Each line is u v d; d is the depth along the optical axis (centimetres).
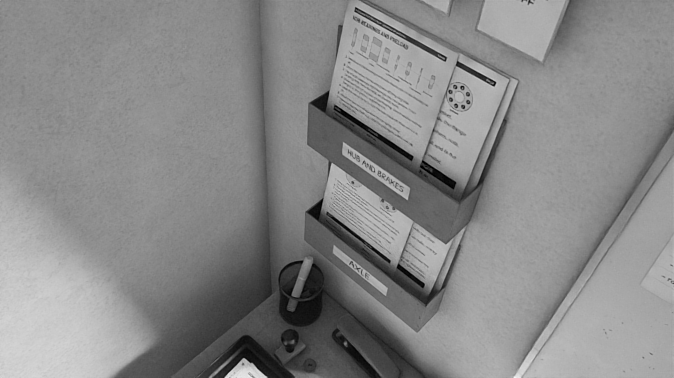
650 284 57.9
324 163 91.2
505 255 72.9
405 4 63.2
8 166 66.1
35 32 59.9
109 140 75.0
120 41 68.0
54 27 61.1
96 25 64.6
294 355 104.5
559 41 52.8
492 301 79.6
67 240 79.2
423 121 67.4
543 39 51.2
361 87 71.8
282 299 112.8
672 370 61.8
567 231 63.8
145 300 100.4
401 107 68.8
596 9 49.0
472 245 76.4
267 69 88.7
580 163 58.0
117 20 66.2
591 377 71.3
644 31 47.2
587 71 52.4
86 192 77.0
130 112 75.0
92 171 75.7
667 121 49.7
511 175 65.3
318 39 76.5
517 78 58.0
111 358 102.5
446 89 63.6
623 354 65.5
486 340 85.4
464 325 87.4
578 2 49.7
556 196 62.3
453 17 59.6
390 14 65.0
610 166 55.8
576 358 71.4
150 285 99.1
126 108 74.2
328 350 106.6
